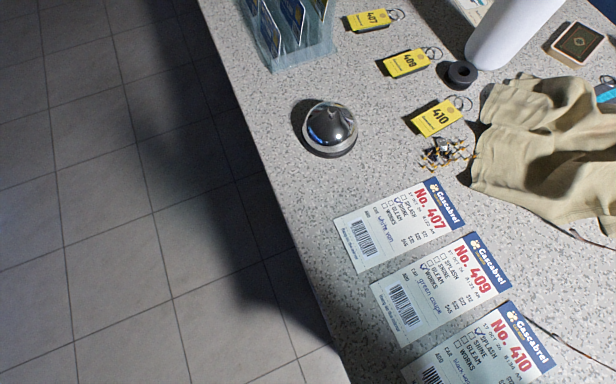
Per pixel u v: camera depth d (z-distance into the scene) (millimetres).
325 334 1101
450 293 299
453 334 286
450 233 322
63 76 1575
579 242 316
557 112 338
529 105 355
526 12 304
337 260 313
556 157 351
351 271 309
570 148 352
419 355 279
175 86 1539
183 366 1070
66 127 1456
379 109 383
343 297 299
